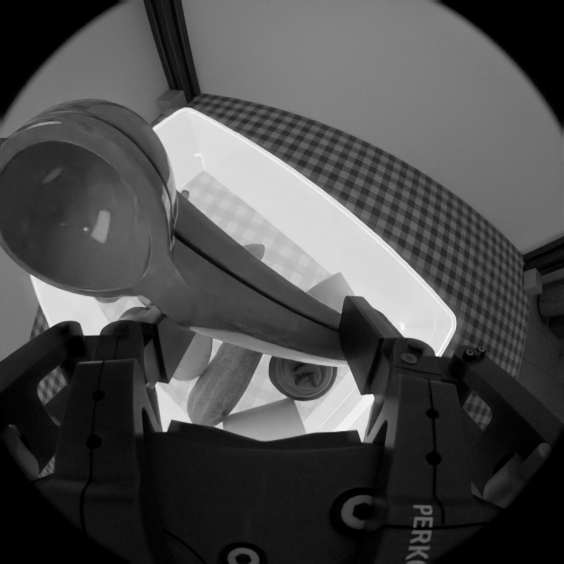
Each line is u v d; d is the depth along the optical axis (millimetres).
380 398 59
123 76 206
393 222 299
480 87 136
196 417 189
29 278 217
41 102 113
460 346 55
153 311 67
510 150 177
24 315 218
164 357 65
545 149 126
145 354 55
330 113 309
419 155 297
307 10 147
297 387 198
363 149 327
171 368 70
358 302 88
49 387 221
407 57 161
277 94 310
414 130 261
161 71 263
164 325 65
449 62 134
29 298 224
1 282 160
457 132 218
